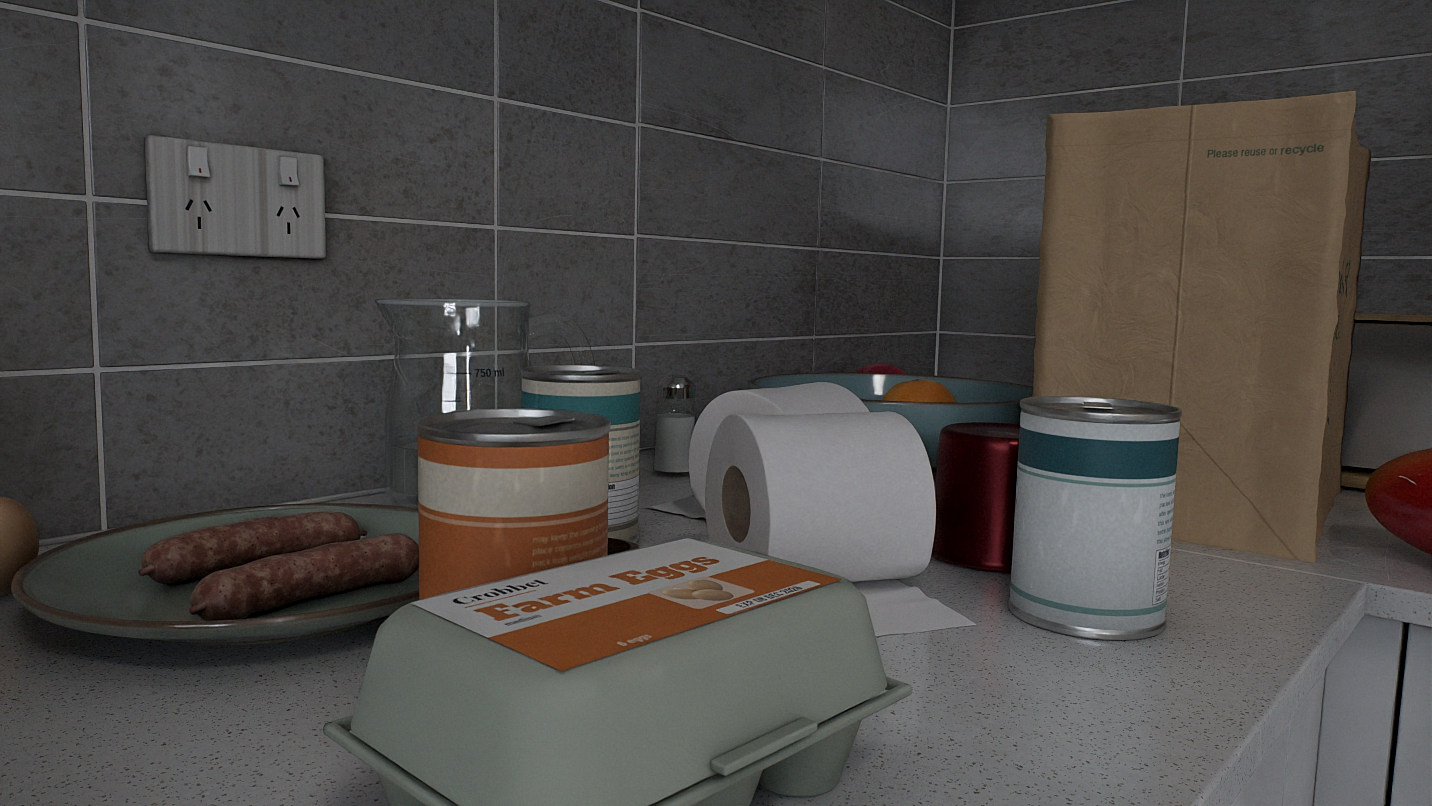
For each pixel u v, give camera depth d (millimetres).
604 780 243
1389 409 872
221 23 660
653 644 268
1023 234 1344
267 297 700
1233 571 611
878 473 530
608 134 926
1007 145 1350
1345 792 625
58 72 593
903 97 1310
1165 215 676
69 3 594
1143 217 683
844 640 315
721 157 1048
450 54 793
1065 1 1286
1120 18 1244
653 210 979
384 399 776
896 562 538
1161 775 349
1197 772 352
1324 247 621
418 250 787
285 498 723
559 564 380
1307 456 635
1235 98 1166
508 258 853
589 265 923
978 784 340
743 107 1068
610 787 244
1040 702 409
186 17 644
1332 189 616
